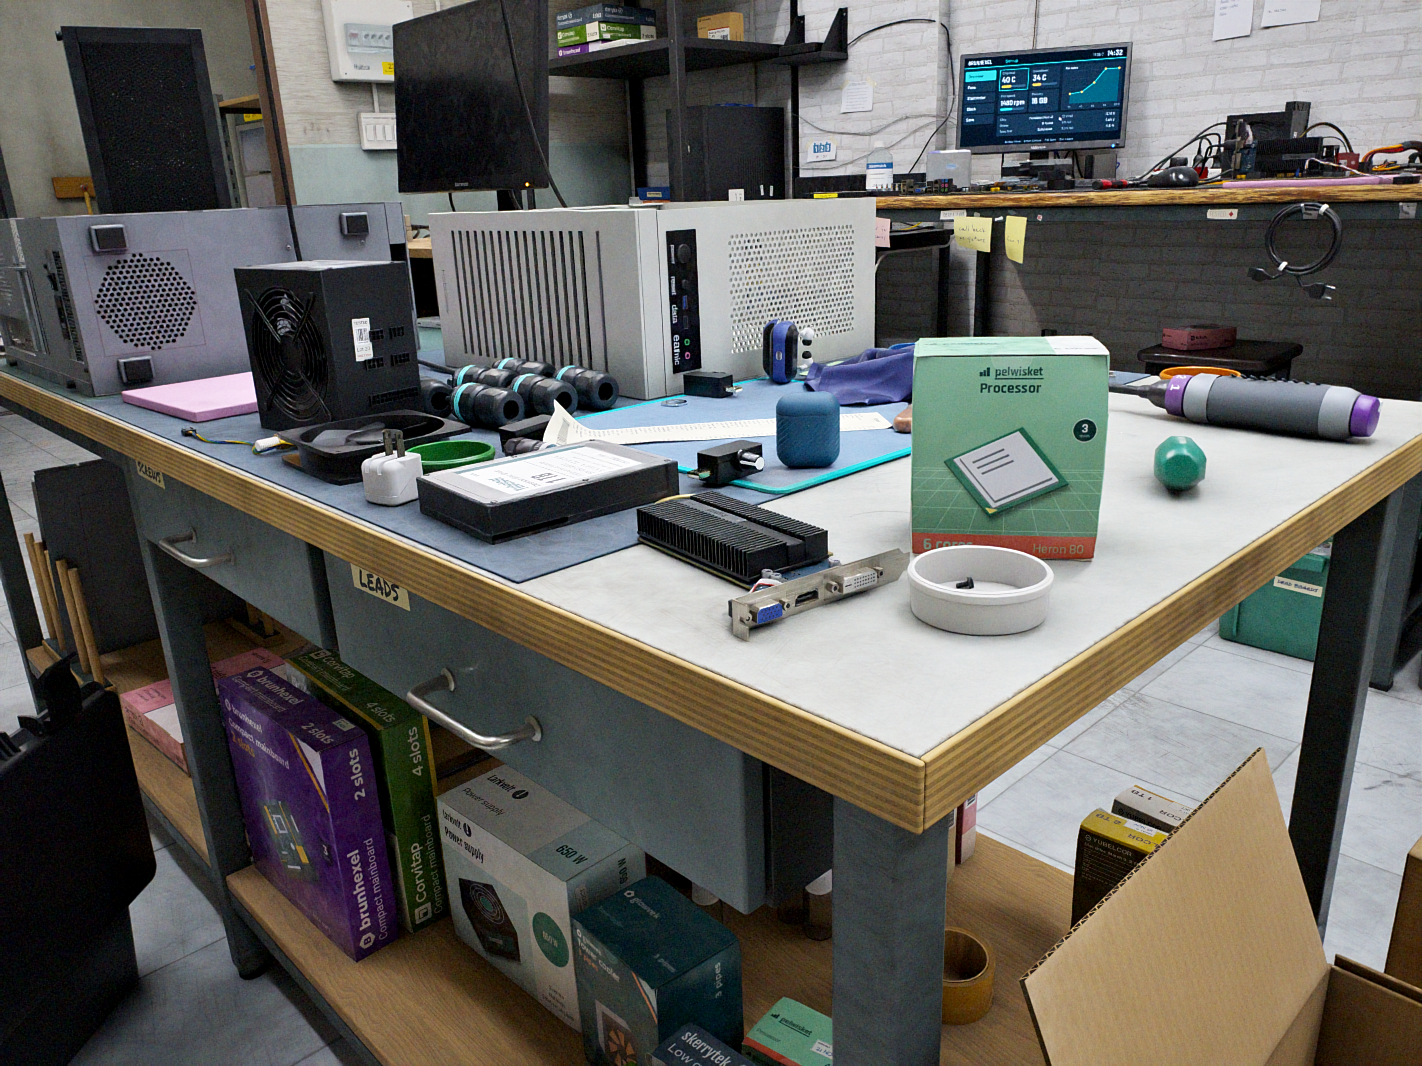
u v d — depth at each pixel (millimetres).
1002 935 1193
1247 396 846
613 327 1075
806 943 1193
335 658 1329
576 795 627
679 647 499
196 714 1289
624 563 614
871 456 807
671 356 1078
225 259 1283
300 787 1167
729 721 468
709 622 526
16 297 1377
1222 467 758
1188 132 2890
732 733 469
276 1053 1292
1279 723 1955
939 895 487
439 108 1678
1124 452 808
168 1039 1321
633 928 970
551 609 554
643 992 911
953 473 586
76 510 1832
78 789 1221
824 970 1151
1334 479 718
